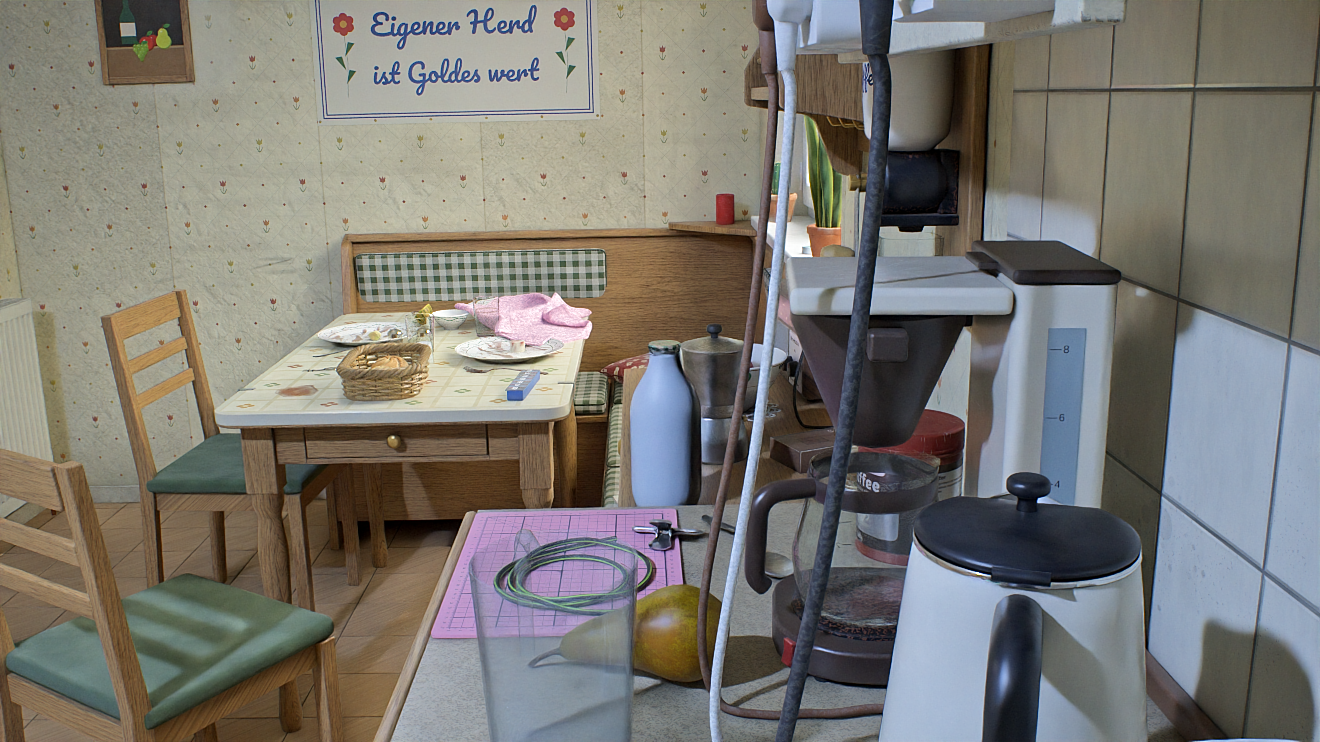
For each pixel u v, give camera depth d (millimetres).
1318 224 655
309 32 3671
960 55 1344
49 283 3842
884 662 874
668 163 3783
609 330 3880
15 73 3684
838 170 2033
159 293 3855
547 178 3788
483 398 2368
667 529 1185
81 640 1976
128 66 3677
